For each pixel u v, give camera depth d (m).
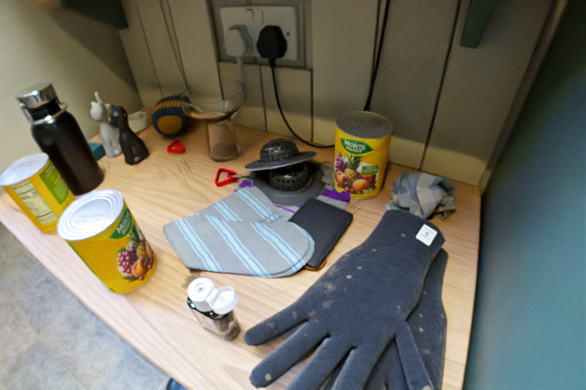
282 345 0.237
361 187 0.402
